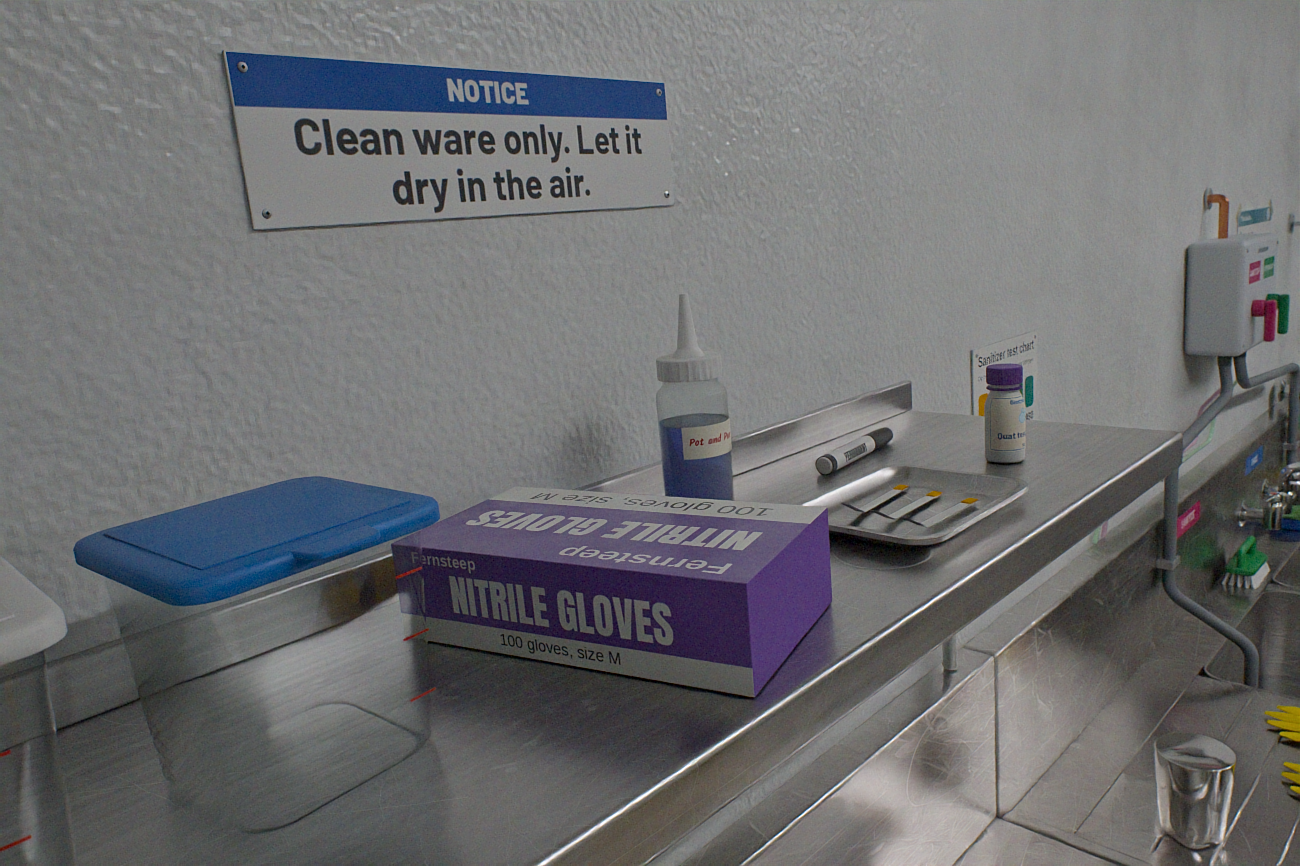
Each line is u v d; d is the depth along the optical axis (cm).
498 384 68.0
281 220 55.3
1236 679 179.7
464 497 66.7
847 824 98.3
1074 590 139.8
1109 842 121.5
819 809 94.2
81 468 49.3
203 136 52.2
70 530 49.2
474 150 64.4
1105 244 150.6
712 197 82.7
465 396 66.0
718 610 45.3
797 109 90.3
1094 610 146.4
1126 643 159.0
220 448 54.3
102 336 49.5
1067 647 139.4
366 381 60.5
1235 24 191.6
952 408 118.1
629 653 48.5
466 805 38.9
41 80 46.6
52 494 48.5
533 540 53.4
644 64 75.5
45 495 48.2
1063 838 121.1
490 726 45.1
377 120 59.1
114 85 48.9
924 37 105.8
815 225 94.0
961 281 117.0
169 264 51.5
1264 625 192.0
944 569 59.7
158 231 51.0
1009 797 128.6
